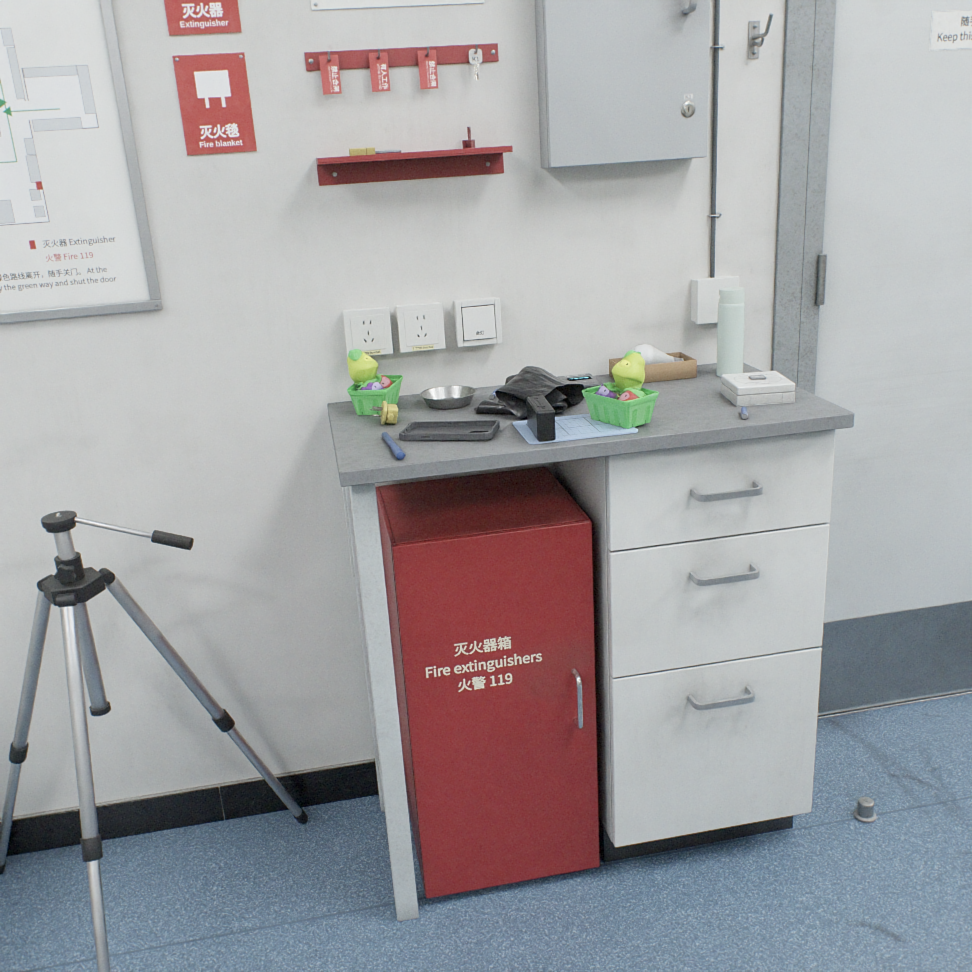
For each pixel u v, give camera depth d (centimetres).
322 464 193.1
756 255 196.1
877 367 209.1
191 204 173.6
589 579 169.2
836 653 230.7
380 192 178.9
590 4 168.8
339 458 153.8
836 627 228.4
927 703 239.6
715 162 187.6
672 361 191.1
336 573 201.0
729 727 180.4
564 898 185.6
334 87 170.2
